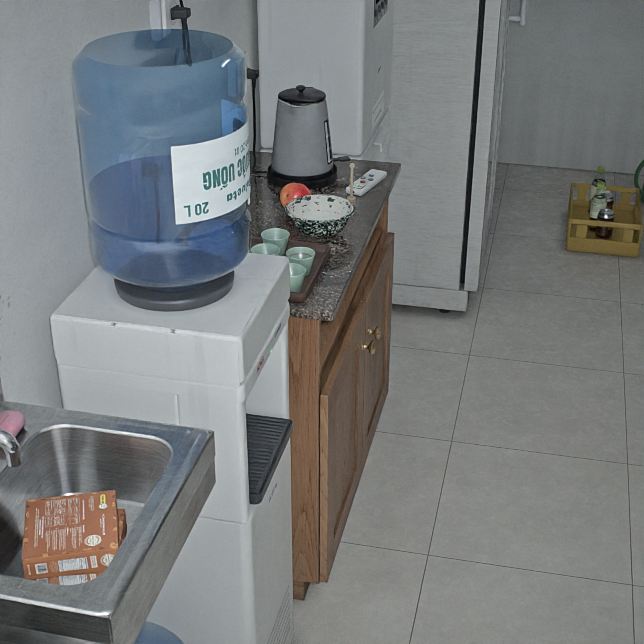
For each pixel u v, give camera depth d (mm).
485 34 3195
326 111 2577
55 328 1711
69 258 1844
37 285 1736
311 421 2196
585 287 3901
